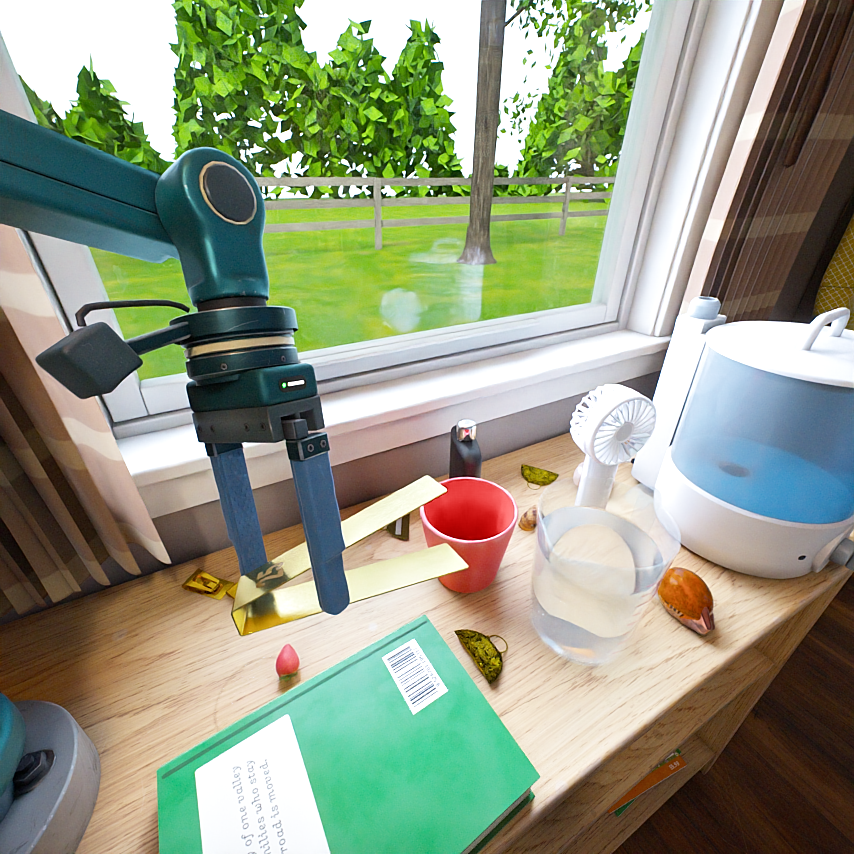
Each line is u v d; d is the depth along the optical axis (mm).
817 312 870
